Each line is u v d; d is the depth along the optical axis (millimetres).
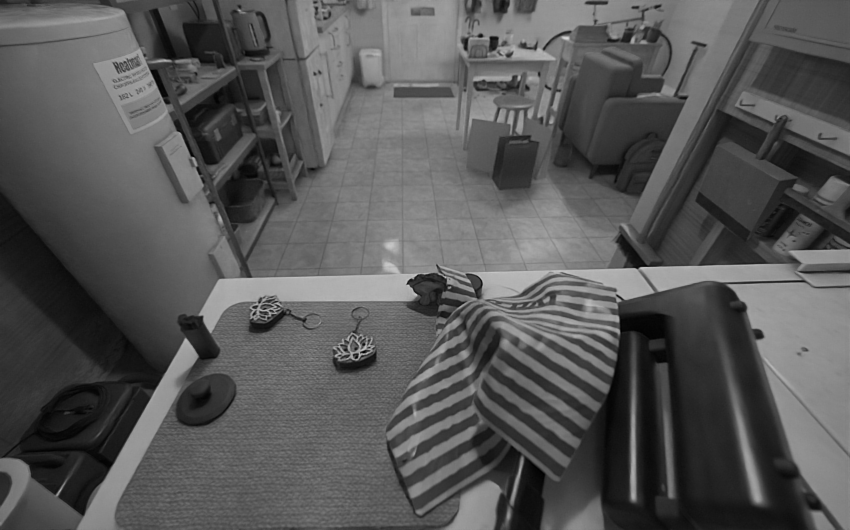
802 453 364
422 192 2572
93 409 1119
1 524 358
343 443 360
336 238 2134
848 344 469
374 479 336
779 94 1003
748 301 527
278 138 2168
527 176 2583
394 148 3165
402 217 2319
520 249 2079
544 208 2429
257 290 531
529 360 327
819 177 983
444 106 4097
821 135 892
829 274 568
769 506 222
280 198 2479
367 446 359
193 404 381
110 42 852
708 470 253
